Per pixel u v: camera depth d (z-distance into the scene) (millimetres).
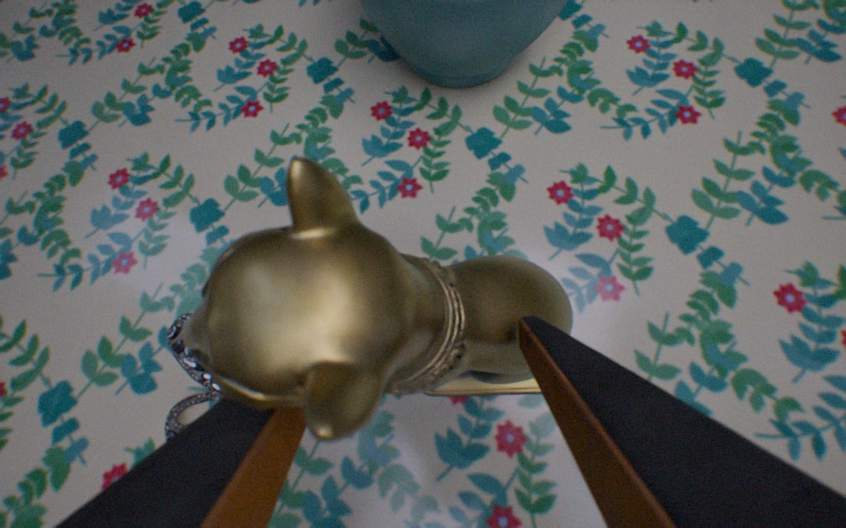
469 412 204
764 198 230
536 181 245
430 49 210
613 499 53
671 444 51
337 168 258
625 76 266
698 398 198
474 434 200
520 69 274
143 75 298
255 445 60
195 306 234
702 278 218
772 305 210
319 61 290
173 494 50
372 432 204
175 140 275
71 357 229
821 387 196
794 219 225
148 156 272
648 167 242
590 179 242
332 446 203
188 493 50
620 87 263
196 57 300
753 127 246
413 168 254
